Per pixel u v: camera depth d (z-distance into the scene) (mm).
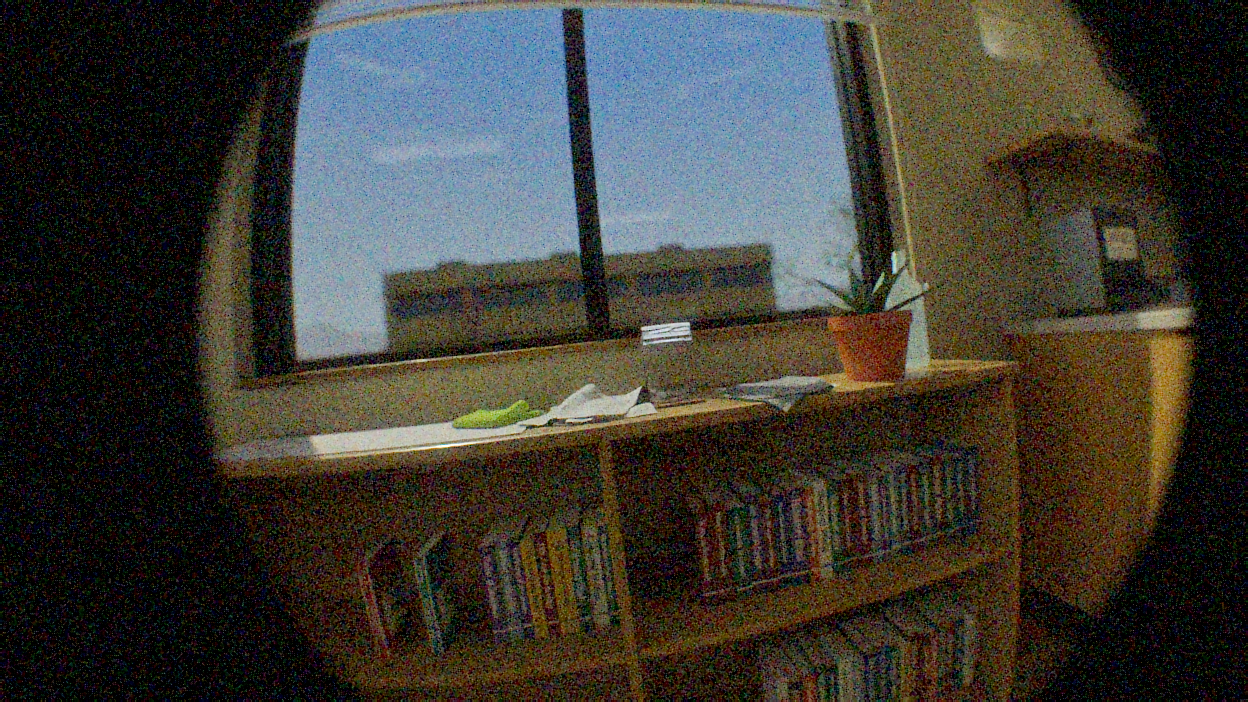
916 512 850
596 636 699
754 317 1143
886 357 788
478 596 846
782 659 853
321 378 855
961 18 1246
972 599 914
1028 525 1155
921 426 1073
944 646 853
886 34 1182
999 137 1244
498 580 694
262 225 916
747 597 771
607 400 873
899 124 1172
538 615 704
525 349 945
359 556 850
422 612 784
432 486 890
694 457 1002
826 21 1330
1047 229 1093
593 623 725
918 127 1184
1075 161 1217
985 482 874
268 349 911
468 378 934
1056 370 1052
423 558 660
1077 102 1337
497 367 946
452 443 620
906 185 1165
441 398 920
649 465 981
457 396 927
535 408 958
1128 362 856
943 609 911
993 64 1260
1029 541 1150
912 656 840
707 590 764
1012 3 1305
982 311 1197
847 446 1076
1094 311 984
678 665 972
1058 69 1328
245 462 545
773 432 1041
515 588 701
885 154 1217
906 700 828
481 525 906
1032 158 1185
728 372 1046
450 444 613
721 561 769
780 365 1072
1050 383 1072
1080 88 1348
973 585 911
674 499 989
